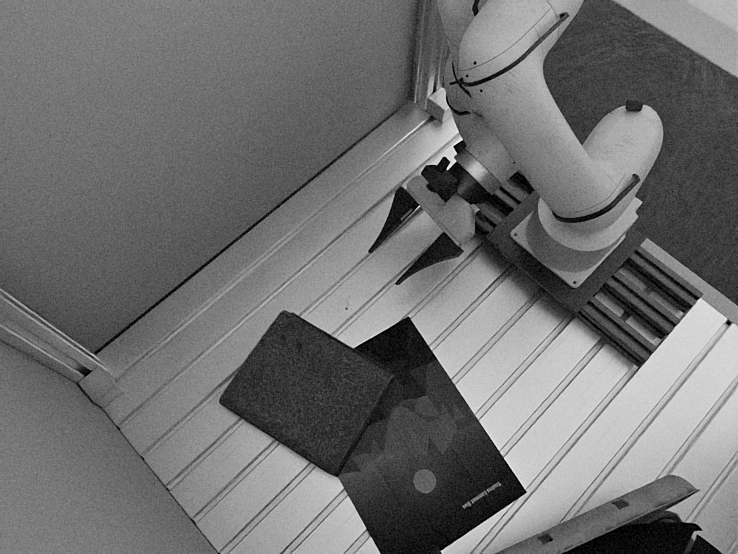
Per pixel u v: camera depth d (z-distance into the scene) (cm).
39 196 63.1
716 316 92.3
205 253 94.6
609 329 88.4
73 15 52.5
